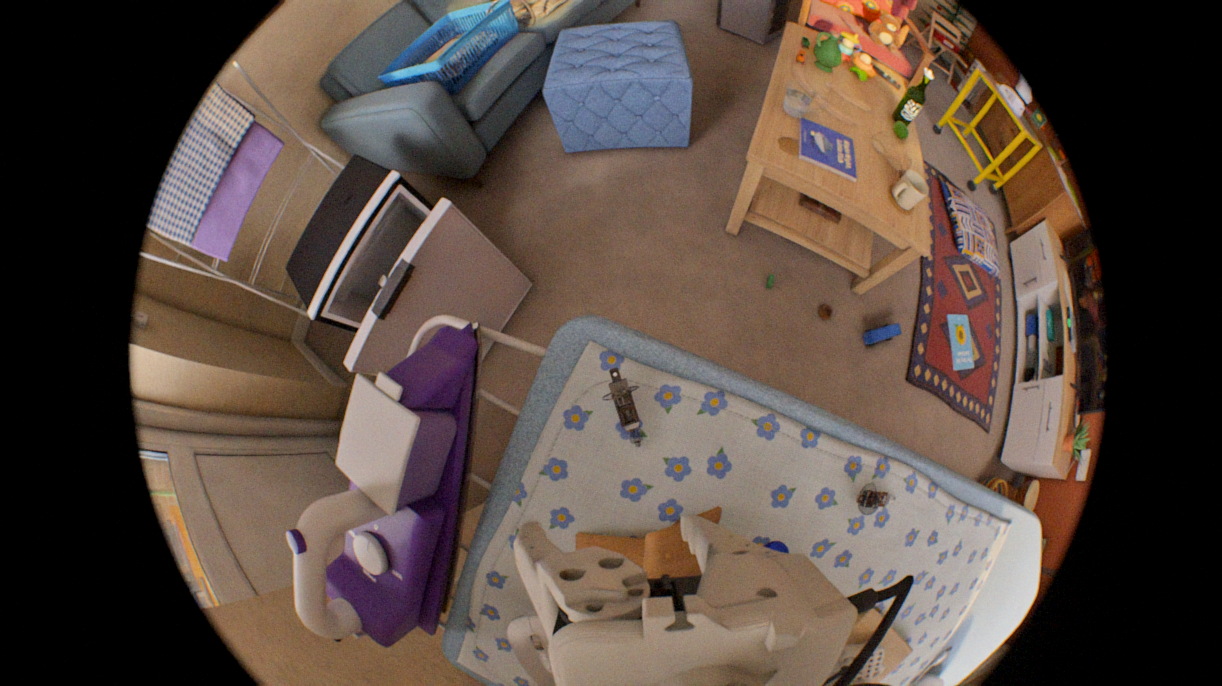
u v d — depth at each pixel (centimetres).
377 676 21.2
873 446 20.5
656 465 22.2
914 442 95.5
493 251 89.3
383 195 67.1
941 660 12.3
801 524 20.3
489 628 21.3
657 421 22.6
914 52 125.0
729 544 10.0
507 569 22.0
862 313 105.5
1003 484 69.7
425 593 22.0
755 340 108.9
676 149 122.6
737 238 114.5
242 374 64.3
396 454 17.6
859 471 20.3
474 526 83.5
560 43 93.5
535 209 124.7
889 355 102.0
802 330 107.5
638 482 22.1
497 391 115.7
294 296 110.3
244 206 50.9
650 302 114.4
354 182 71.2
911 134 68.5
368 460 17.8
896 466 19.8
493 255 90.4
